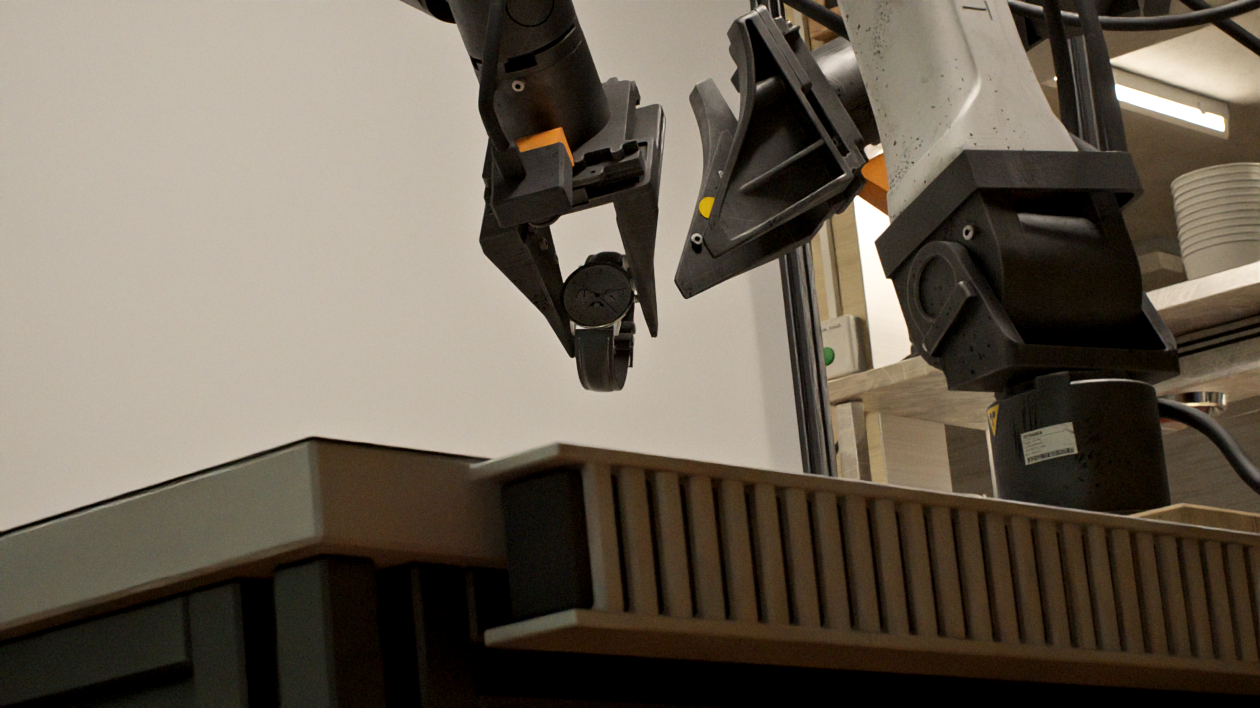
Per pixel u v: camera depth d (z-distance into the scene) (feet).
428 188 7.519
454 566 2.614
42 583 2.673
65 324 6.615
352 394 7.180
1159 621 3.120
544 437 7.620
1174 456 29.339
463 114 7.669
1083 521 3.055
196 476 2.565
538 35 5.195
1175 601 3.149
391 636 2.583
